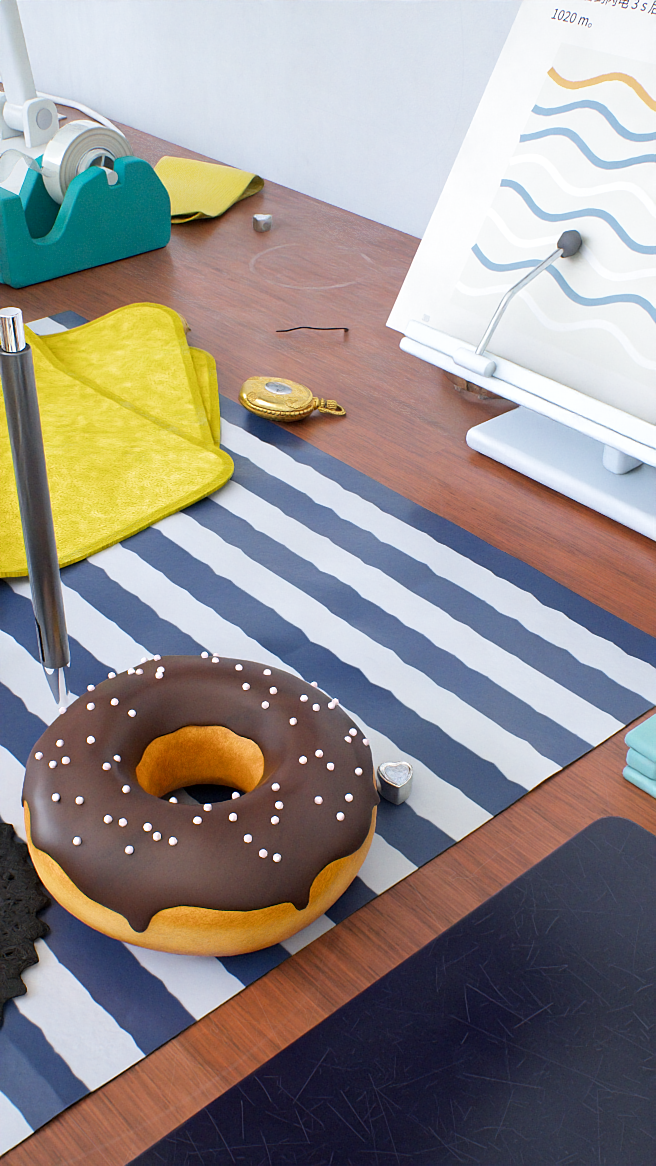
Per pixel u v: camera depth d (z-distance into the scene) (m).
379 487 0.576
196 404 0.628
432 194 0.827
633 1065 0.317
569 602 0.506
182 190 0.874
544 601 0.506
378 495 0.570
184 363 0.648
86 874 0.348
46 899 0.381
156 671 0.401
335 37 0.840
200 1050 0.343
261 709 0.393
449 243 0.604
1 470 0.564
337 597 0.506
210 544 0.535
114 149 0.776
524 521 0.555
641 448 0.501
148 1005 0.353
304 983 0.361
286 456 0.597
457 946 0.346
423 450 0.605
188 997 0.356
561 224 0.566
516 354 0.575
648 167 0.542
